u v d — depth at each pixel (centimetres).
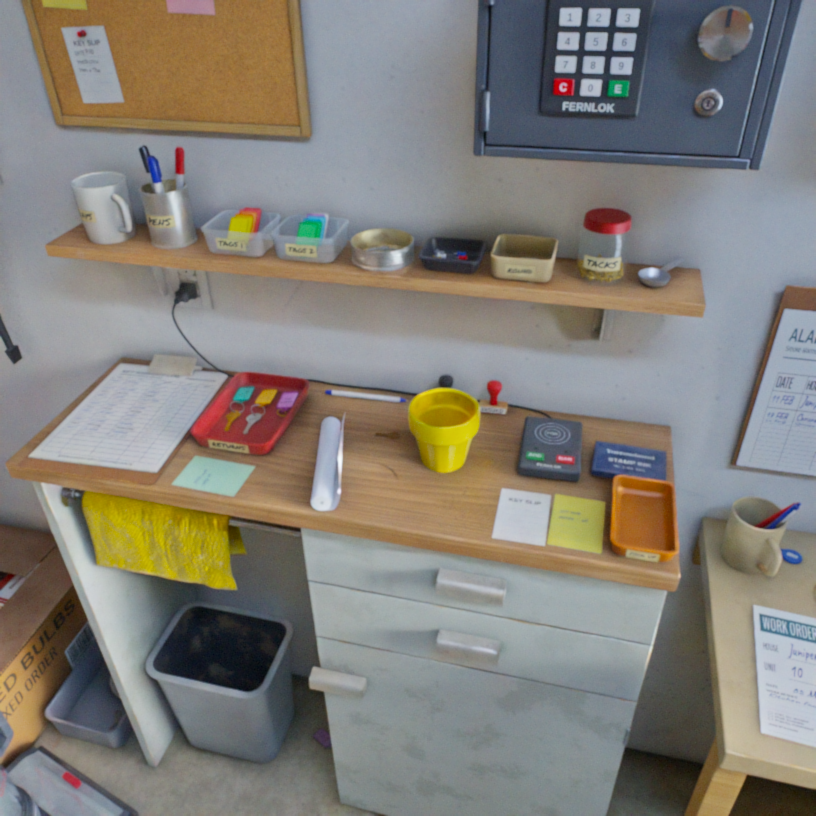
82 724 177.4
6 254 132.9
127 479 109.3
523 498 104.4
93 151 116.5
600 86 73.8
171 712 172.3
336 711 134.1
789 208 95.4
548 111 76.6
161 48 103.5
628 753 168.9
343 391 126.7
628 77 73.0
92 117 111.9
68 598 179.1
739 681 100.0
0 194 125.8
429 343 120.9
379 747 137.3
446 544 99.3
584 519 100.6
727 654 103.6
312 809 160.1
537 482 107.2
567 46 72.5
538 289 98.3
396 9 93.9
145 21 101.9
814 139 90.3
